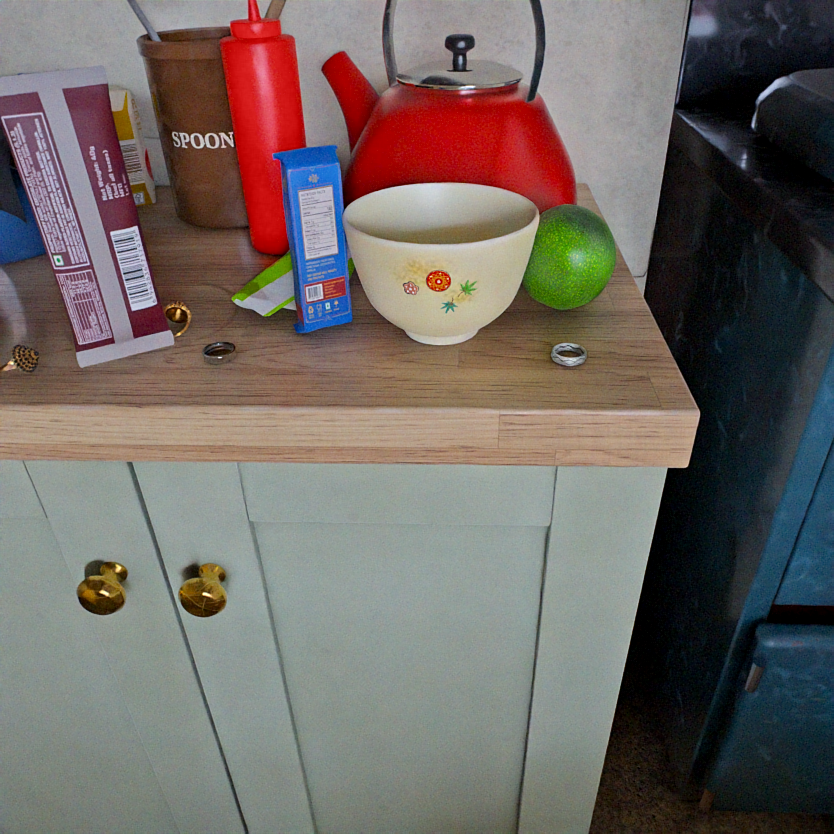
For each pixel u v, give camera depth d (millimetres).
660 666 1106
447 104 510
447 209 491
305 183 420
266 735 640
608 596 521
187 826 739
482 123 508
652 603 1155
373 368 440
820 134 712
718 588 863
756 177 759
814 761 879
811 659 773
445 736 643
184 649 576
